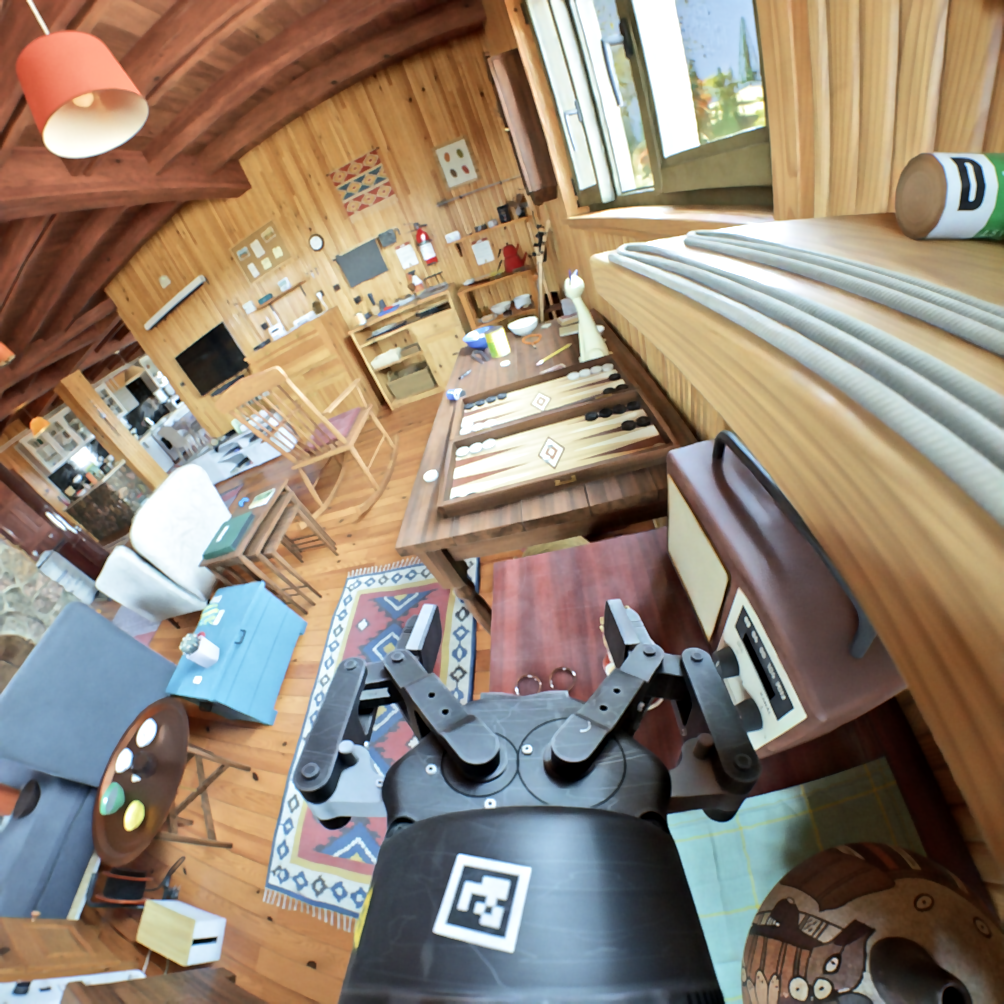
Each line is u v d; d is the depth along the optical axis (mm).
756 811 213
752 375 60
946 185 63
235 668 1174
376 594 1647
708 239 132
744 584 219
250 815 962
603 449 715
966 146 83
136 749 891
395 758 1045
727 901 173
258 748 1179
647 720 305
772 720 197
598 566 458
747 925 155
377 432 3086
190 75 943
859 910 95
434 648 161
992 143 71
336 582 1805
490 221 2476
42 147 724
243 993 468
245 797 1020
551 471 715
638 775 81
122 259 2001
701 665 119
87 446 4845
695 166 406
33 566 2070
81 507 4246
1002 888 89
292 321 3078
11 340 1807
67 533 2352
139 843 619
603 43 382
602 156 851
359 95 1834
